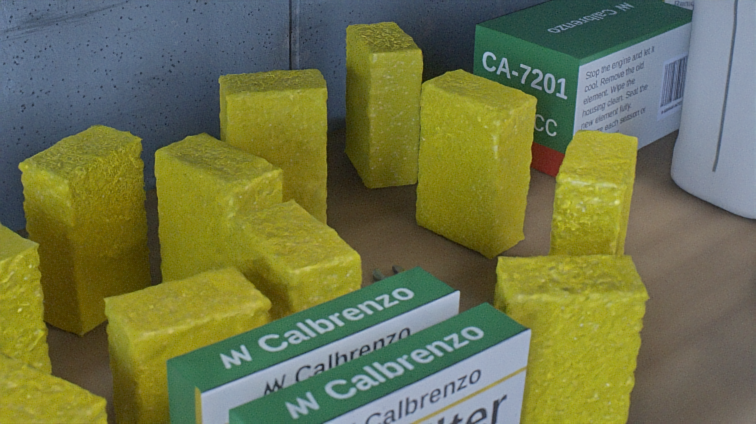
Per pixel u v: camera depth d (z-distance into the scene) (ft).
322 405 1.460
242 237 1.984
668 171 2.932
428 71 3.567
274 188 2.206
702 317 2.269
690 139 2.761
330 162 3.051
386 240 2.647
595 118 2.888
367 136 2.864
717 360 2.118
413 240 2.644
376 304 1.693
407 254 2.583
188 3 2.968
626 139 2.280
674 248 2.550
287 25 3.182
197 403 1.509
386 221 2.735
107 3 2.825
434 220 2.663
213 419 1.512
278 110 2.582
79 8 2.781
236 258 2.026
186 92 3.034
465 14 3.604
